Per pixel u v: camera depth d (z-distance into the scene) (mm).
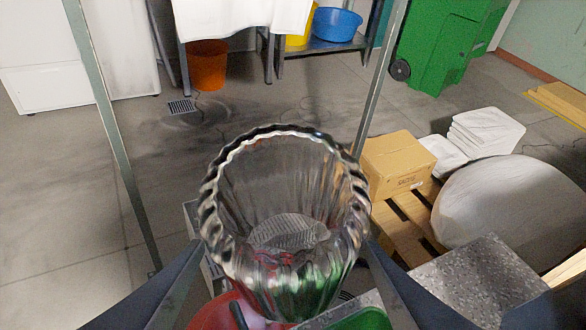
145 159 1611
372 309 227
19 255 1182
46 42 1550
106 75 1773
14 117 1726
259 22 878
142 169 1561
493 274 299
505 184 1250
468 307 273
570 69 2662
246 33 2507
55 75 1655
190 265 110
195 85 2101
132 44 1734
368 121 1088
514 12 2940
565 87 2597
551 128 2277
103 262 1204
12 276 1124
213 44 2138
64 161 1541
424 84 2403
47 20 1497
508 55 3075
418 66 2345
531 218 1148
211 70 2007
